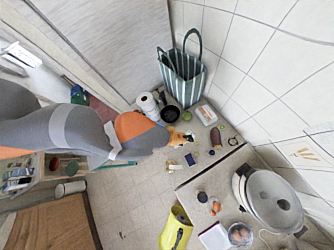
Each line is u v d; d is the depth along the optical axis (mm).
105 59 464
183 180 534
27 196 1056
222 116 620
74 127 189
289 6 151
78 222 1099
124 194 1401
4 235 632
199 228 437
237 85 391
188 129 635
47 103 1576
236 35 273
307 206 335
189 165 544
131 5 336
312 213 329
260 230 374
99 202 1422
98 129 234
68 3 252
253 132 453
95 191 1500
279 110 287
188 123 650
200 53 430
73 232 979
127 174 1503
